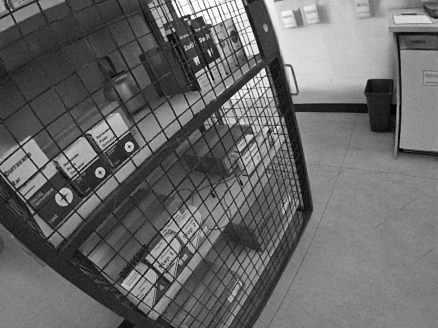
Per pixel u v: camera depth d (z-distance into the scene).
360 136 1.797
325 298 1.021
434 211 1.066
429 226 1.024
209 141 1.134
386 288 0.919
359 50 1.675
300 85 2.230
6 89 0.701
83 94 0.941
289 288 1.137
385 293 0.904
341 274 1.078
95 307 1.068
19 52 0.522
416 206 1.148
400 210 1.183
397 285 0.902
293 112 1.027
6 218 0.309
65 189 0.465
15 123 0.749
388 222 1.168
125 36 1.037
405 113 1.261
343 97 2.045
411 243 1.015
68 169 0.464
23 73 0.739
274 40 0.851
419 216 1.096
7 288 0.745
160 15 1.158
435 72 0.987
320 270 1.143
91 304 1.051
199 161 0.634
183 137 0.577
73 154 0.469
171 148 0.554
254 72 0.769
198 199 0.999
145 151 0.583
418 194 1.195
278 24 1.925
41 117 0.823
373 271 1.012
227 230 1.273
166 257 0.699
